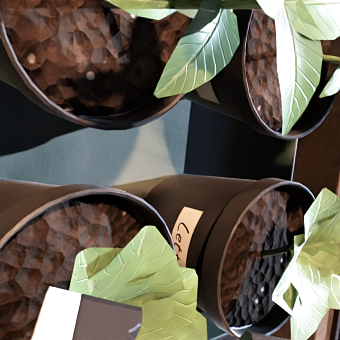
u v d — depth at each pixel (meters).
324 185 0.331
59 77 0.151
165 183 0.258
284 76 0.112
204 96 0.226
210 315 0.221
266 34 0.216
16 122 0.202
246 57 0.208
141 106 0.175
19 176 0.207
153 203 0.250
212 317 0.221
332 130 0.325
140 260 0.147
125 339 0.079
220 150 0.292
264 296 0.248
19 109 0.202
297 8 0.114
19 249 0.148
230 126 0.294
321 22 0.118
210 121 0.282
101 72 0.161
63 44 0.151
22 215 0.143
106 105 0.164
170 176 0.265
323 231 0.231
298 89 0.118
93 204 0.166
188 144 0.273
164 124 0.258
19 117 0.203
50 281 0.158
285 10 0.112
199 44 0.118
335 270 0.238
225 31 0.123
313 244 0.234
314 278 0.231
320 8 0.118
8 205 0.156
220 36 0.122
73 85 0.155
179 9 0.137
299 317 0.217
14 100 0.200
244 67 0.196
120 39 0.162
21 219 0.142
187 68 0.117
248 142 0.304
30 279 0.152
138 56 0.168
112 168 0.240
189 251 0.224
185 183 0.251
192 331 0.168
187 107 0.267
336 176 0.325
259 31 0.211
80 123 0.149
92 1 0.154
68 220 0.159
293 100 0.119
